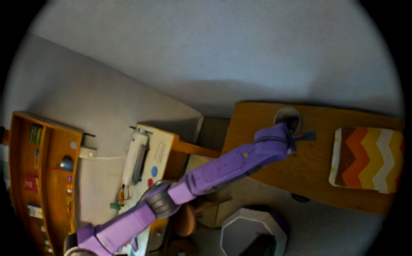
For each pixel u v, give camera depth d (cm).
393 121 19.3
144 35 43.6
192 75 70.9
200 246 114.6
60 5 18.9
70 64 60.6
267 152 25.8
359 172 24.0
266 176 55.8
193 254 107.4
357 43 15.5
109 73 83.6
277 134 26.3
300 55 31.9
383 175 16.7
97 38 46.6
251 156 28.4
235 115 76.3
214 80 69.8
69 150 68.1
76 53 61.5
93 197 84.3
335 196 33.5
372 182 19.5
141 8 29.4
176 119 136.4
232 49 41.8
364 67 19.7
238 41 37.0
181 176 152.6
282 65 40.2
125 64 74.3
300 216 70.5
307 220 66.1
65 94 63.0
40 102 49.4
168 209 31.6
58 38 42.1
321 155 42.0
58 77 56.3
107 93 85.9
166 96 123.8
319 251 50.0
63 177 64.6
